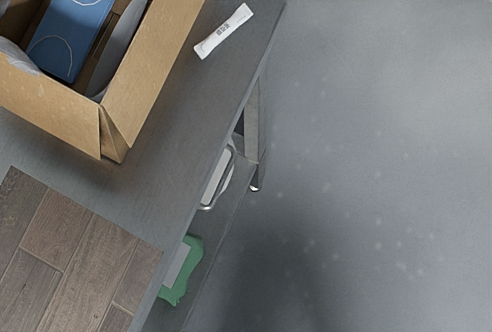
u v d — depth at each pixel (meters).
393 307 2.343
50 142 1.624
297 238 2.399
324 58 2.548
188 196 1.592
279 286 2.362
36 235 1.573
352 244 2.392
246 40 1.677
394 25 2.575
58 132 1.516
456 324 2.328
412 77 2.528
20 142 1.624
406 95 2.512
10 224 1.579
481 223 2.405
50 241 1.570
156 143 1.621
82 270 1.554
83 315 1.532
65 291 1.544
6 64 1.452
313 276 2.369
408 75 2.530
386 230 2.402
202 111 1.638
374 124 2.489
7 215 1.584
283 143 2.476
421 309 2.340
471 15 2.581
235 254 2.388
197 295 2.156
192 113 1.637
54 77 1.651
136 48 1.447
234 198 2.222
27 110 1.515
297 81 2.528
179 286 2.127
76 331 1.524
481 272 2.367
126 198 1.592
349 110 2.502
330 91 2.519
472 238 2.393
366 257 2.382
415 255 2.382
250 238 2.400
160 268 1.555
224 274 2.373
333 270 2.373
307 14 2.588
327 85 2.524
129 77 1.453
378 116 2.495
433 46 2.554
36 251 1.565
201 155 1.613
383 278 2.365
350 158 2.461
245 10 1.688
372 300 2.349
